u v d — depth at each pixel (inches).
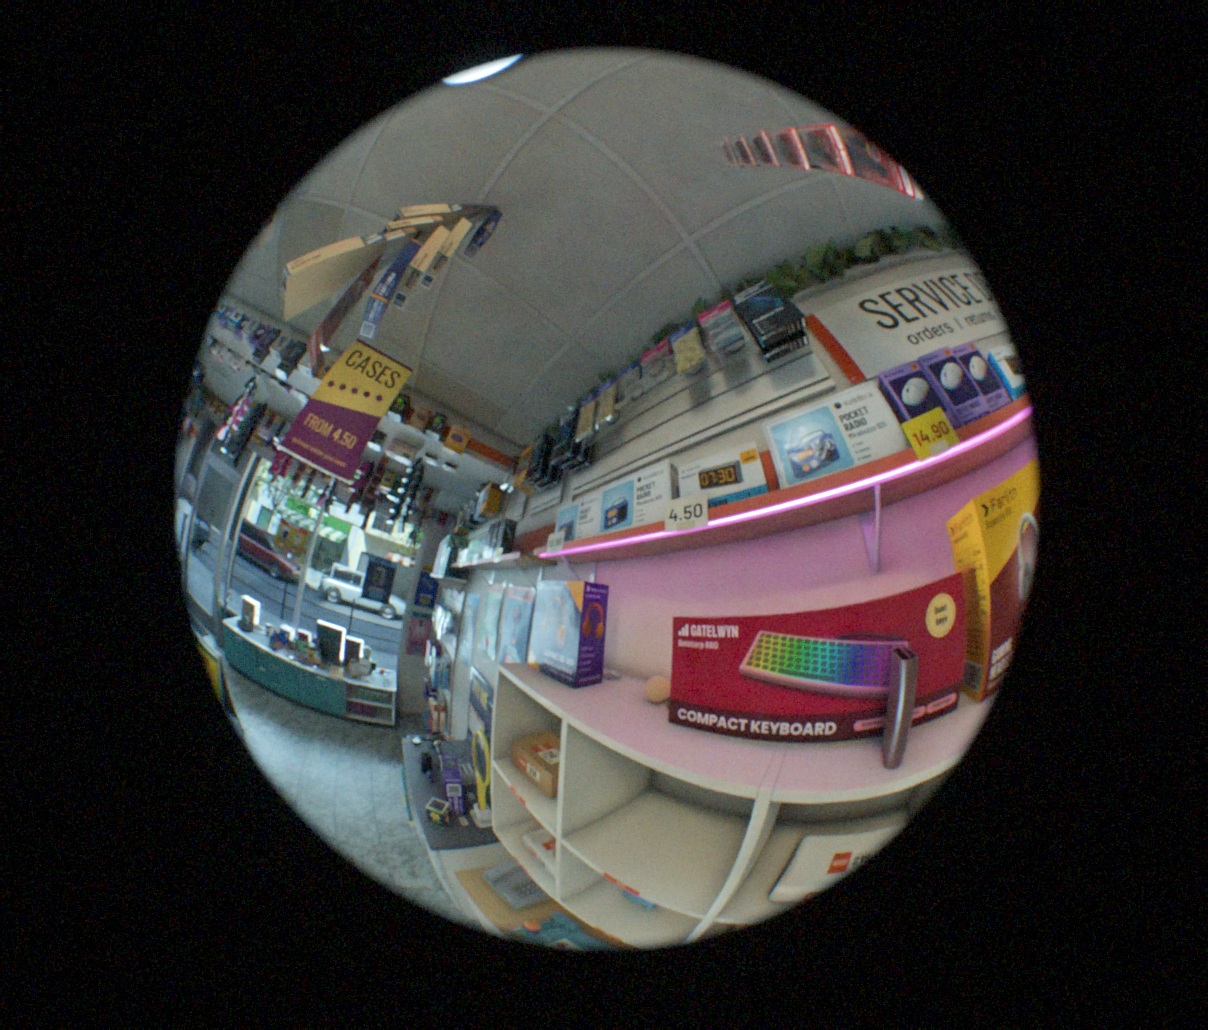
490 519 73.29
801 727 6.34
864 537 11.29
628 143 10.00
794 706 7.10
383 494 96.62
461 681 53.41
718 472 15.94
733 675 9.82
